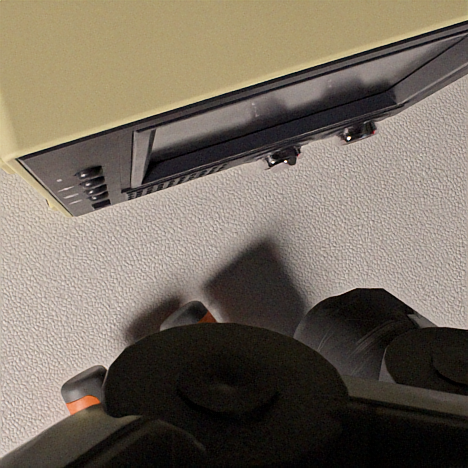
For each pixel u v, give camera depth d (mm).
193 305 329
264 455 73
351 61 177
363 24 172
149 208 354
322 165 364
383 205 367
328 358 151
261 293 358
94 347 349
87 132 164
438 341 146
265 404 78
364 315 153
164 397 79
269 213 360
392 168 368
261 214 360
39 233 348
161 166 300
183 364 84
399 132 369
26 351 345
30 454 71
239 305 357
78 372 347
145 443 71
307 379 83
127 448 71
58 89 163
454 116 373
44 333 346
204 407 77
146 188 313
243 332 90
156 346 86
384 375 138
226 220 358
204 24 167
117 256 351
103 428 74
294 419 78
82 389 318
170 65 166
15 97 162
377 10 172
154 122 173
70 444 72
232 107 227
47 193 238
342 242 364
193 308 328
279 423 77
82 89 164
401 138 369
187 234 356
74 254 349
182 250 355
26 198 348
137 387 80
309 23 170
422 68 272
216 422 76
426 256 368
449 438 77
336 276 363
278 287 360
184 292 354
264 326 358
